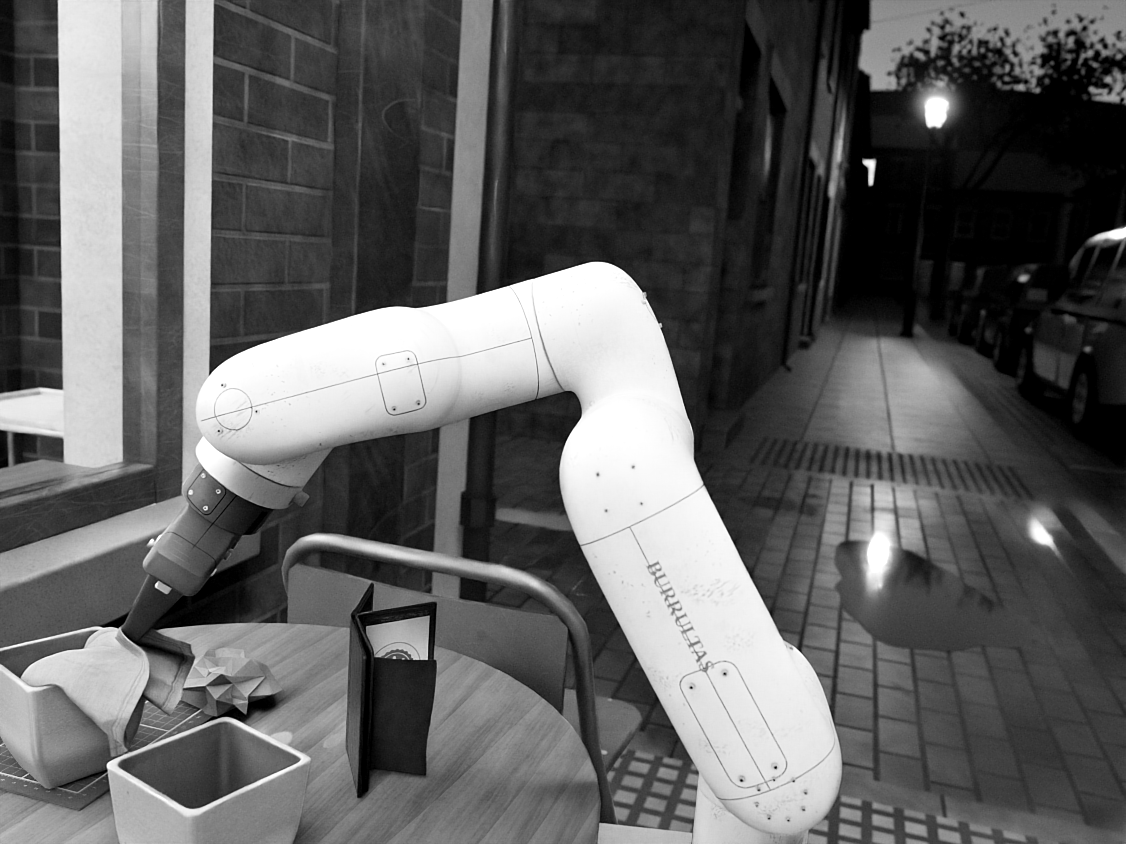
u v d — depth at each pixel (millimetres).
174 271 1327
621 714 1473
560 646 1075
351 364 598
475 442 2203
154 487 1343
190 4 1289
